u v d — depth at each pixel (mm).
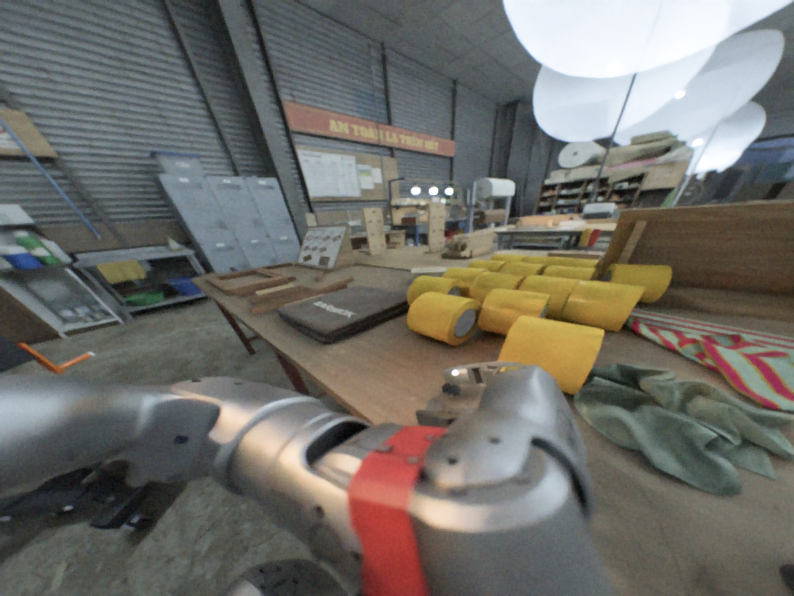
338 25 3279
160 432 135
